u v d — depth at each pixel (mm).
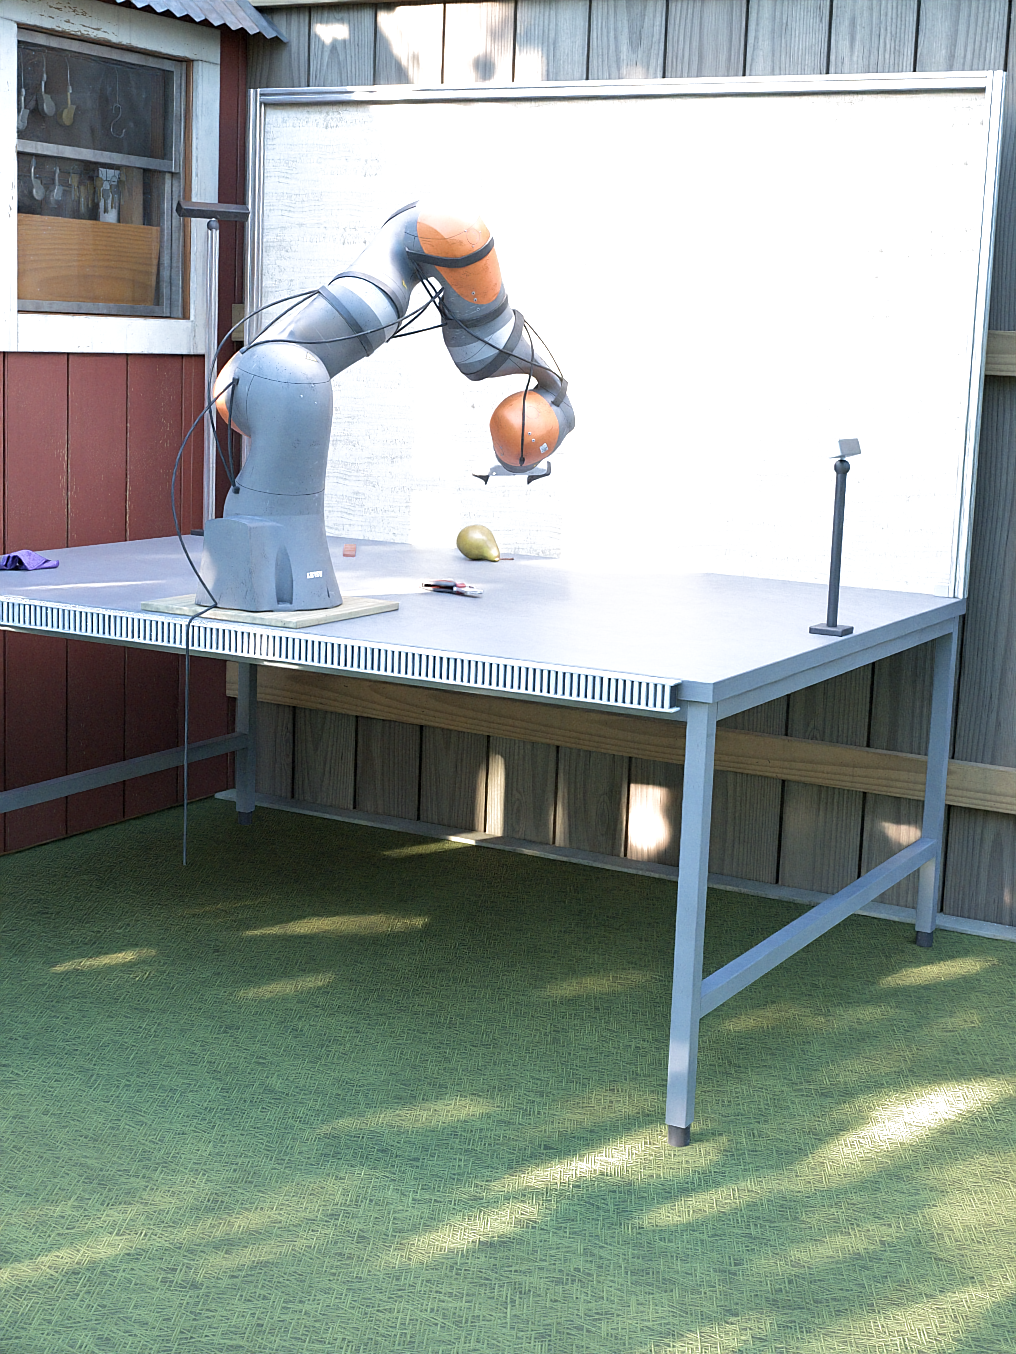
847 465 3460
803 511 4239
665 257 4314
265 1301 2563
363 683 5022
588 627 3472
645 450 4392
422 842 4880
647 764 4704
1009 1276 2714
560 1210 2863
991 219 3952
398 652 3183
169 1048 3437
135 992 3715
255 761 4978
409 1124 3151
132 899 4307
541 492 4525
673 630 3477
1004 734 4279
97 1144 3028
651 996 3808
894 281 4087
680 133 4263
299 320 3489
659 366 4352
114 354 4720
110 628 3454
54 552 4255
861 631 3555
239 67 4999
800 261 4174
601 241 4380
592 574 4242
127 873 4507
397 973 3884
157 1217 2790
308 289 4748
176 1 4615
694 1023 3078
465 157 4510
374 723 5067
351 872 4588
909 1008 3797
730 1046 3555
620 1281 2655
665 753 4635
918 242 4054
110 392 4723
